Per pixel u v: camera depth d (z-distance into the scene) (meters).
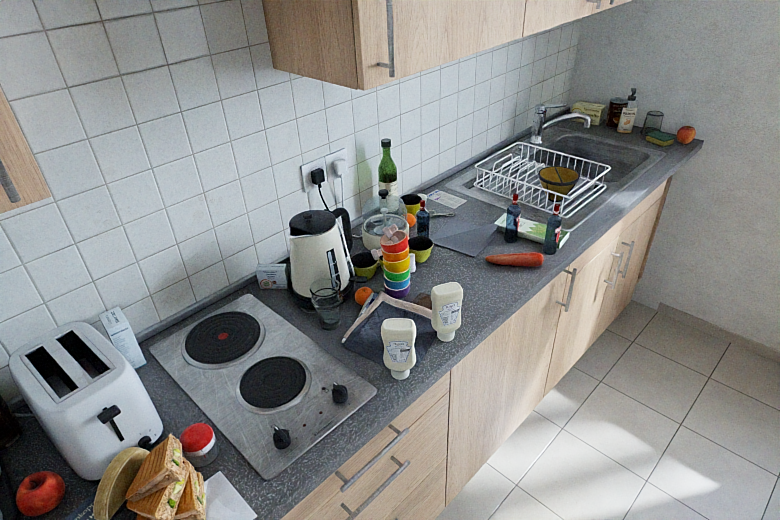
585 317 1.969
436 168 1.881
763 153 1.971
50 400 0.864
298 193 1.452
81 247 1.081
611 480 1.850
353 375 1.124
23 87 0.905
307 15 1.072
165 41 1.045
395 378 1.116
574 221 1.617
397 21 1.045
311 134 1.405
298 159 1.406
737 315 2.314
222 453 0.983
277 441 0.967
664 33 2.030
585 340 2.101
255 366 1.143
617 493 1.809
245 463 0.962
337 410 1.047
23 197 0.687
